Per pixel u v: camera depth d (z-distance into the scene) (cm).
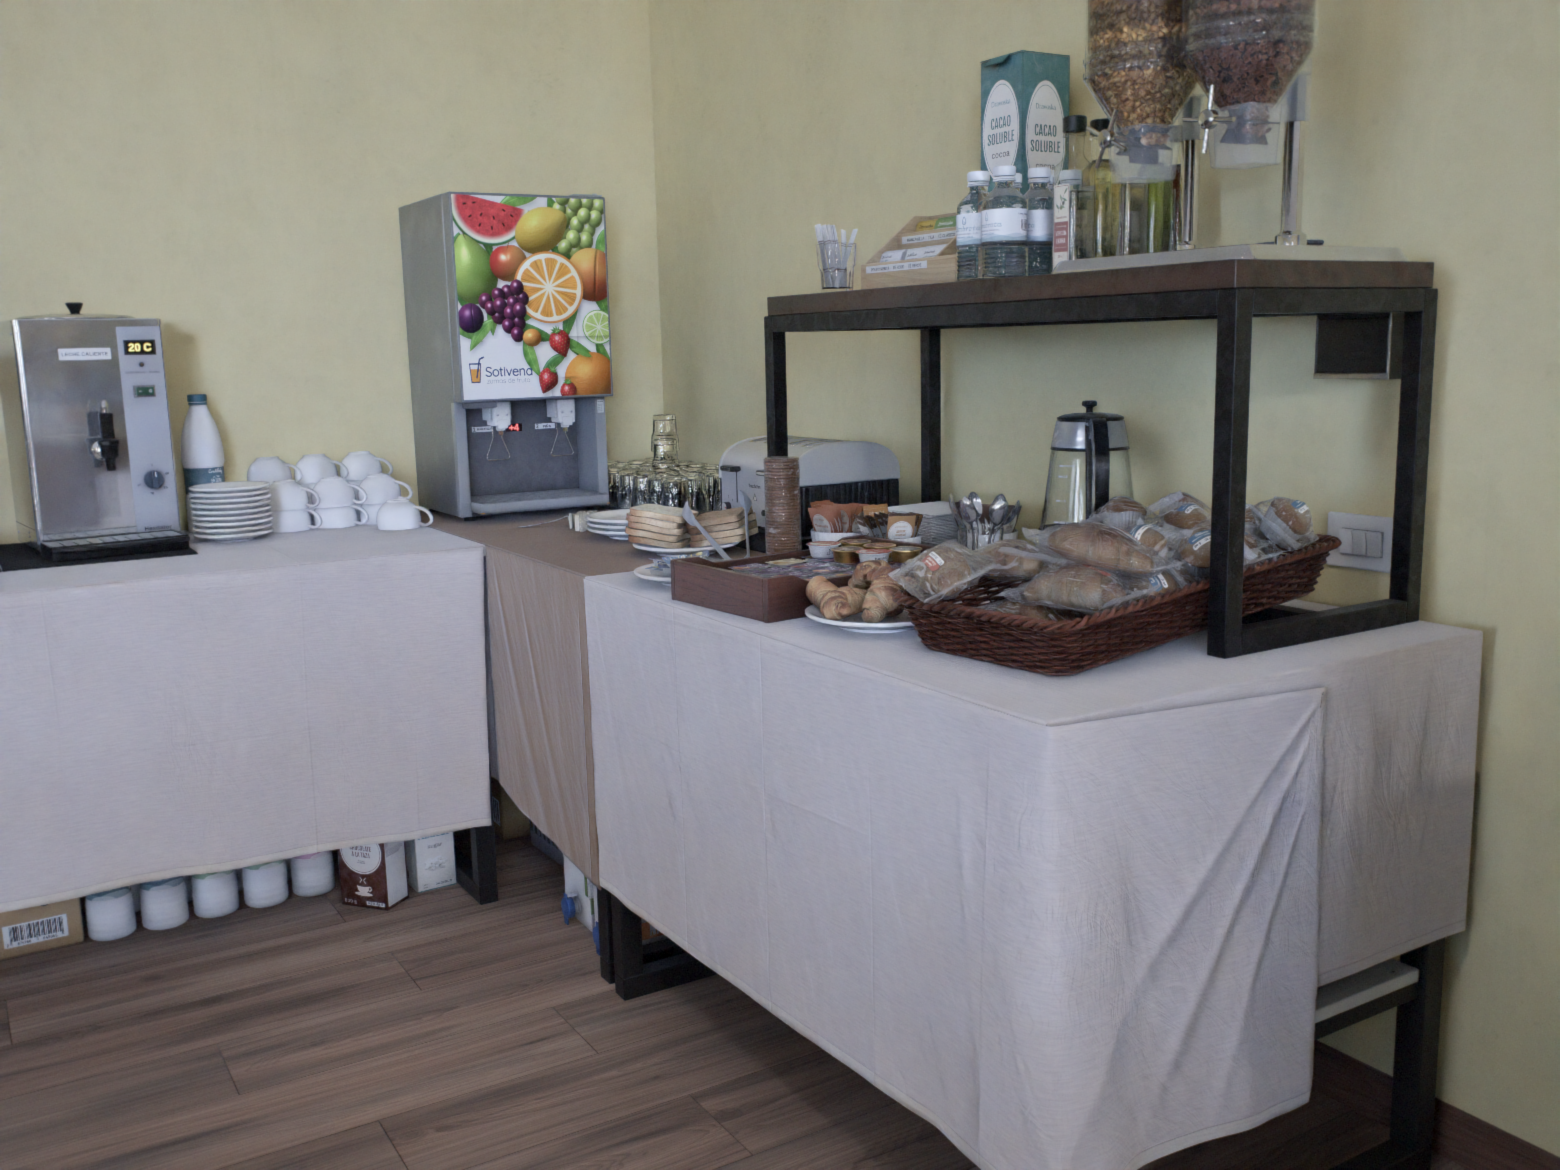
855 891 171.4
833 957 177.6
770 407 244.3
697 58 335.1
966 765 149.5
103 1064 225.8
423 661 271.5
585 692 240.0
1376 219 185.6
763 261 319.5
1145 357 223.2
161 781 249.6
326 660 261.9
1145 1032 151.5
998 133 222.4
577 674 242.2
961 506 213.5
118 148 296.0
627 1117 206.4
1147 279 167.2
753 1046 226.4
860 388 292.0
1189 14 165.5
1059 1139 143.9
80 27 289.3
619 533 273.3
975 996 151.9
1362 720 164.5
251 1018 240.3
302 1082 218.6
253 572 252.8
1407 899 174.3
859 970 172.4
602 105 350.6
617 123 353.4
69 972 260.2
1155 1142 154.8
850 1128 202.1
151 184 300.2
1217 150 206.6
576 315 313.2
